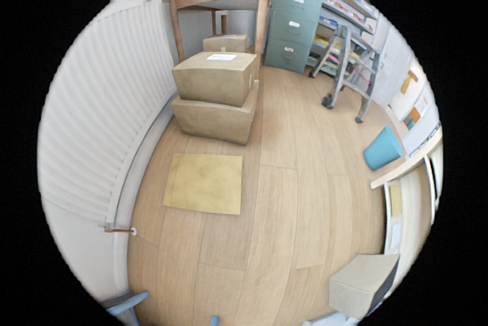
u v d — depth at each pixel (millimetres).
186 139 628
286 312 213
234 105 430
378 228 363
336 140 669
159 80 441
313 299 234
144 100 392
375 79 443
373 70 426
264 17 303
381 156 444
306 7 395
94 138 192
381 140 431
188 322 154
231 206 460
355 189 509
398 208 263
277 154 600
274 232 431
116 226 303
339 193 503
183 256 365
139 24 147
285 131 674
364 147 664
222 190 478
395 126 1037
